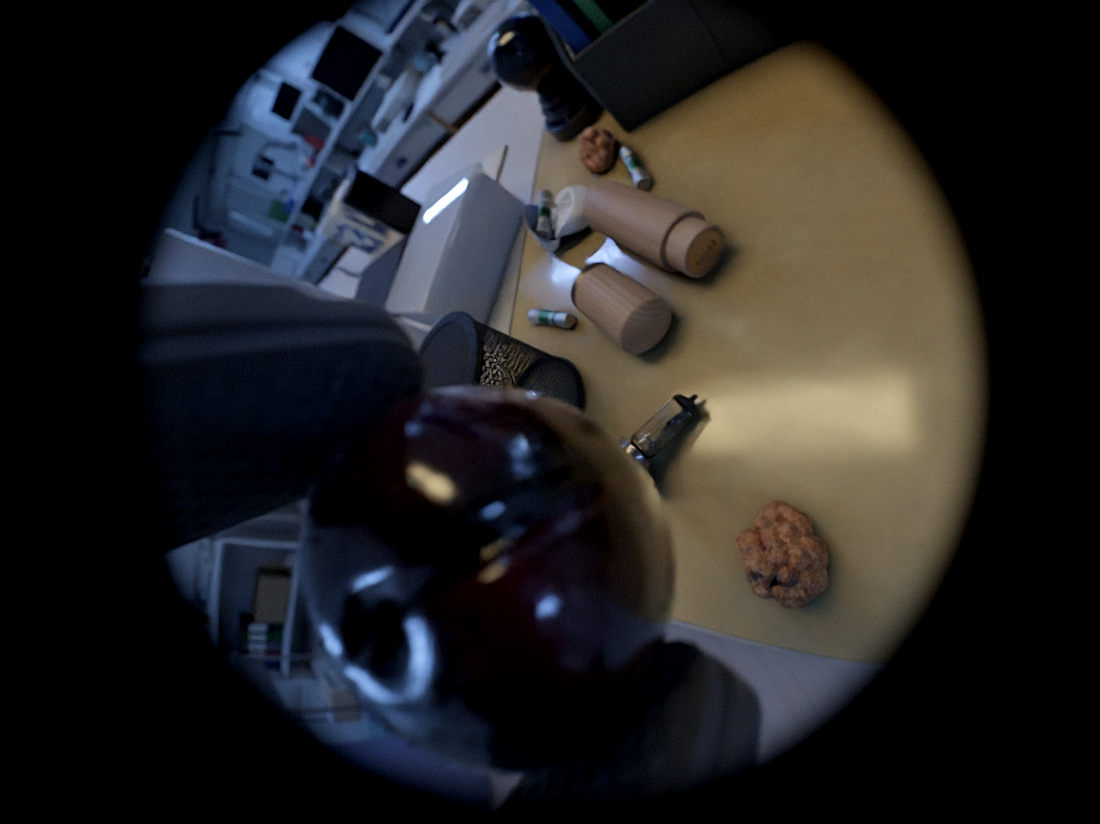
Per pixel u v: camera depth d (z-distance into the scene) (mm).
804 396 182
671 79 279
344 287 1058
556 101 367
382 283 669
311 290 394
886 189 172
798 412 182
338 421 58
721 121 262
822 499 164
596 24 250
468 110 1759
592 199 279
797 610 157
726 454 202
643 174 288
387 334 54
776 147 225
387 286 641
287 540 2872
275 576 2815
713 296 232
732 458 199
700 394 222
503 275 428
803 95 218
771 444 187
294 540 2924
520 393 53
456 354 235
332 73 1765
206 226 6627
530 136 483
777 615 163
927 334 148
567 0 249
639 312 223
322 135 2762
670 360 242
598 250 319
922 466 139
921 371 147
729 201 241
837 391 171
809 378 182
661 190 286
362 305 55
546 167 420
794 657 805
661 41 251
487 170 535
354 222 794
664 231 222
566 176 385
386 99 1897
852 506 155
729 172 246
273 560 3094
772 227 215
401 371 62
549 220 340
